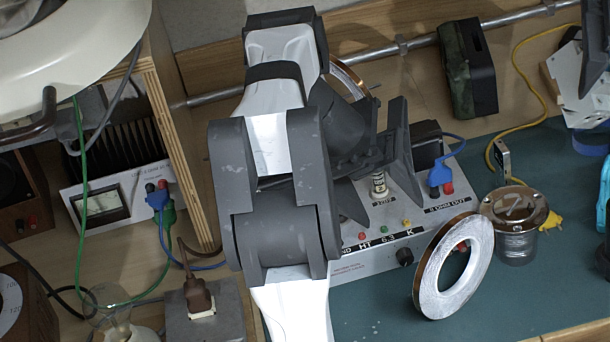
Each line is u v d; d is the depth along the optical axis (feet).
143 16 2.307
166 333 3.966
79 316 4.237
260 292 2.661
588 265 4.107
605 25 3.108
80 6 2.206
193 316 3.983
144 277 4.545
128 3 2.263
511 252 4.121
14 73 2.096
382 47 5.334
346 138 3.488
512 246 4.096
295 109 2.595
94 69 2.172
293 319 2.687
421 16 5.337
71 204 4.608
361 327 4.084
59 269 4.689
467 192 4.302
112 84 5.375
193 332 3.944
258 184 4.245
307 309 2.671
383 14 5.285
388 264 4.242
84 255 4.730
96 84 3.874
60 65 2.124
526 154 4.674
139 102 5.479
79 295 4.226
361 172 3.492
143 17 2.305
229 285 4.099
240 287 4.388
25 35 2.143
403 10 5.292
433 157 4.400
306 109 2.584
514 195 4.104
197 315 3.982
